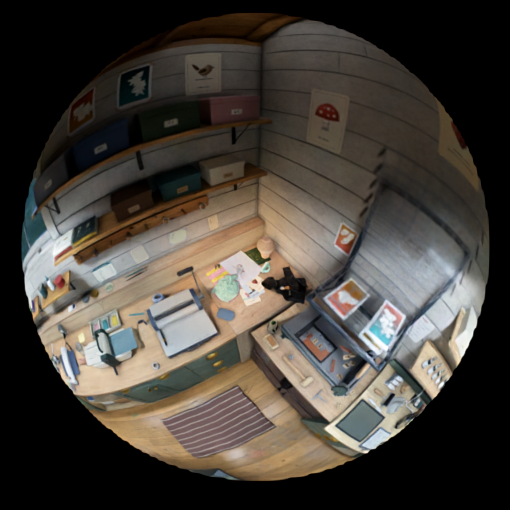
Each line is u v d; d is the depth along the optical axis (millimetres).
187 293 1205
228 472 734
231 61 746
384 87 431
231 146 1150
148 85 613
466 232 388
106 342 888
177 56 566
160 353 1018
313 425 1012
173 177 931
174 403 1399
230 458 955
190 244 1430
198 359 1127
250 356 1795
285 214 1361
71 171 545
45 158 378
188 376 1267
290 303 1423
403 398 691
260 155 1304
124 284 1146
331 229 1060
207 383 1611
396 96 415
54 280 777
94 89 385
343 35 317
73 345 871
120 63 361
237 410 1415
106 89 458
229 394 1535
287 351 1110
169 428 1148
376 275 898
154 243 1236
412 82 277
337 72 553
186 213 1156
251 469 816
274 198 1389
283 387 1236
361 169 749
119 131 567
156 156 913
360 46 325
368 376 930
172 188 923
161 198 974
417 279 638
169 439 1033
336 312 800
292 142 1014
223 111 792
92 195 783
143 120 607
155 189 1028
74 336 934
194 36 528
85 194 748
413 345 753
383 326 675
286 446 1091
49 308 783
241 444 1115
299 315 1235
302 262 1420
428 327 649
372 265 845
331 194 959
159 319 1075
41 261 634
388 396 753
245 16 362
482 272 291
